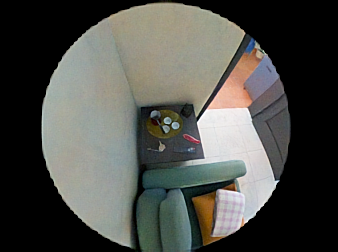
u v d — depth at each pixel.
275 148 1.234
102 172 0.316
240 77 1.973
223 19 0.392
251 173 1.299
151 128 0.885
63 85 0.182
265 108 1.342
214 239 0.622
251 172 1.304
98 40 0.312
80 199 0.201
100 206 0.274
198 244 0.699
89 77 0.276
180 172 0.733
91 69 0.285
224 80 0.760
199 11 0.369
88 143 0.262
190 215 0.761
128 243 0.401
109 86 0.414
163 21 0.411
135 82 0.730
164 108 0.967
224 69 0.682
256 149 1.427
